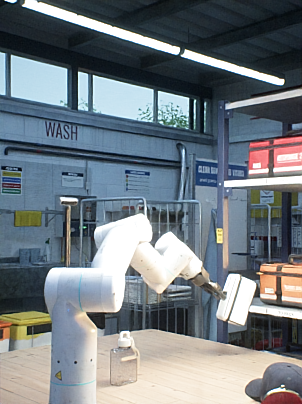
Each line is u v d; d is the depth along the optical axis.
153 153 7.620
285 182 2.628
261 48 7.203
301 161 2.635
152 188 7.599
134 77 7.443
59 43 6.716
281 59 7.397
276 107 2.836
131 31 5.370
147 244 2.135
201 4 5.756
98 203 6.980
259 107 2.835
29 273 5.609
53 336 1.619
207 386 2.062
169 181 7.819
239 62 6.488
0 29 6.217
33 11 6.012
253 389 1.956
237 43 6.474
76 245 6.746
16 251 6.214
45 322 4.042
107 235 1.858
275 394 1.691
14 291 5.499
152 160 7.606
